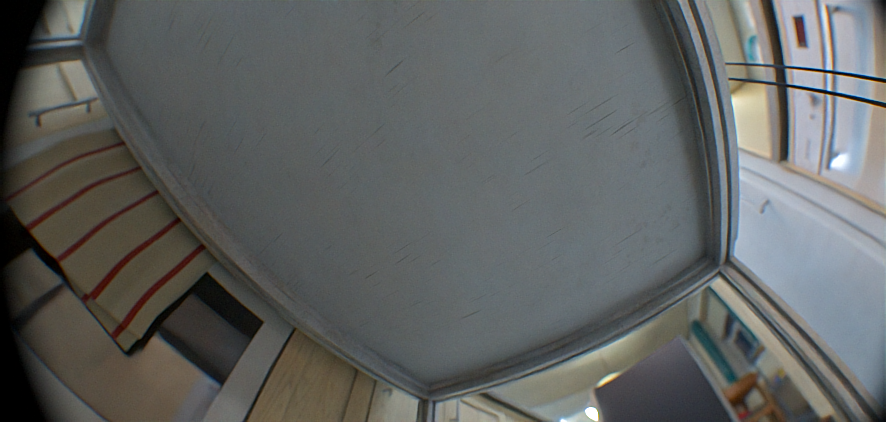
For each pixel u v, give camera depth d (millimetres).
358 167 323
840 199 280
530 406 4753
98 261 168
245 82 256
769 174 518
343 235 375
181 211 308
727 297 1157
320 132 298
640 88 268
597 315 475
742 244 724
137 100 237
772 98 402
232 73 248
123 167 251
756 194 555
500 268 405
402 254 392
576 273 414
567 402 4484
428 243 381
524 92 279
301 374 485
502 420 1024
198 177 320
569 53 254
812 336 161
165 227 305
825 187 332
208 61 233
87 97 198
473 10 234
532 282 422
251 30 224
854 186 229
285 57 247
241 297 447
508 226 367
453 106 288
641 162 317
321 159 316
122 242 218
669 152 307
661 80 260
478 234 374
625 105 280
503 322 474
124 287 203
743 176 600
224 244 350
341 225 367
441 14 236
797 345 175
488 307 451
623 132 297
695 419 586
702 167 310
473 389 543
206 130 283
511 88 277
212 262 398
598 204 350
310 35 238
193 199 323
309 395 467
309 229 371
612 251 393
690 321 3384
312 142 304
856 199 235
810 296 388
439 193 342
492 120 296
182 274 305
